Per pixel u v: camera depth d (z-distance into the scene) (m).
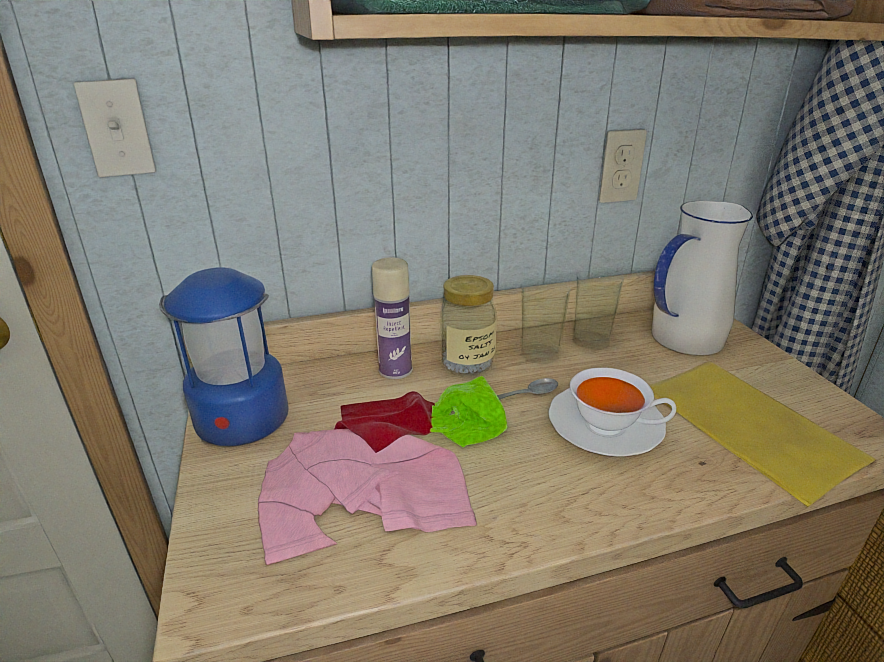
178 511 0.628
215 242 0.797
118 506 0.937
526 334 0.970
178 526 0.609
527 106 0.828
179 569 0.561
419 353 0.918
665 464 0.690
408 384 0.843
